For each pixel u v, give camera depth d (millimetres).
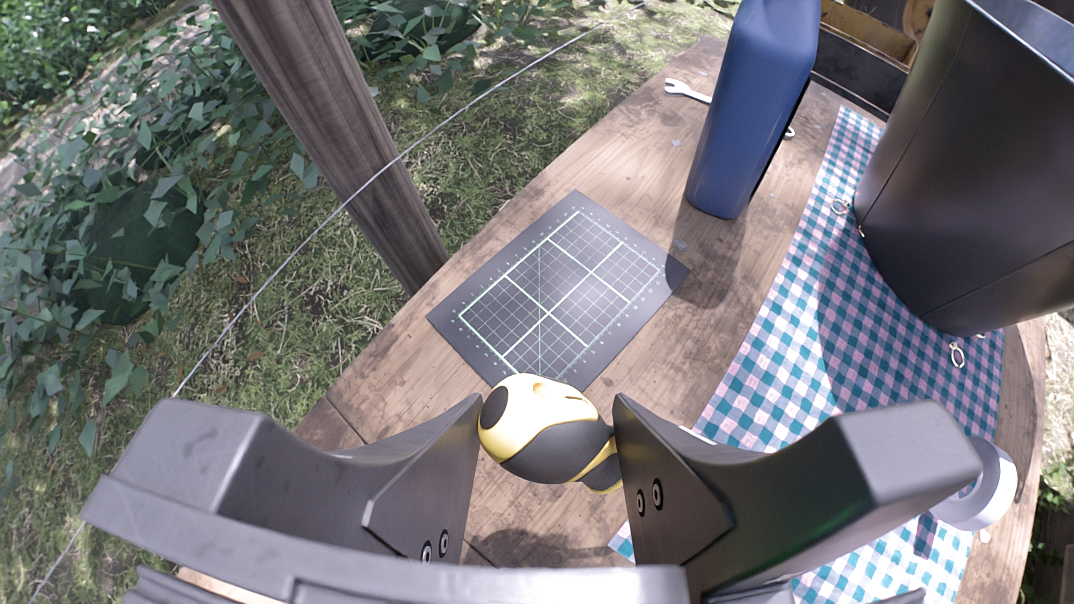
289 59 225
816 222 333
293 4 197
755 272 313
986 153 152
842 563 198
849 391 257
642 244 329
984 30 122
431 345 302
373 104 328
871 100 1098
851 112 418
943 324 256
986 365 246
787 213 340
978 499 156
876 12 1361
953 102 165
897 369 259
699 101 424
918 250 242
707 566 57
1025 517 178
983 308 208
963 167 173
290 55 223
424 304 319
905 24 1350
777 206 345
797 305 295
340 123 293
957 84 157
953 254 208
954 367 250
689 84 442
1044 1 748
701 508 60
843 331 280
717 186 304
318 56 239
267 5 185
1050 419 845
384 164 364
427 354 299
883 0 1290
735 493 51
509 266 327
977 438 180
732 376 273
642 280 313
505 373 286
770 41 185
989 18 113
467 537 236
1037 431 208
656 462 88
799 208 342
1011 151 134
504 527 239
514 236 344
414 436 88
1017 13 173
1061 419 833
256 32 196
